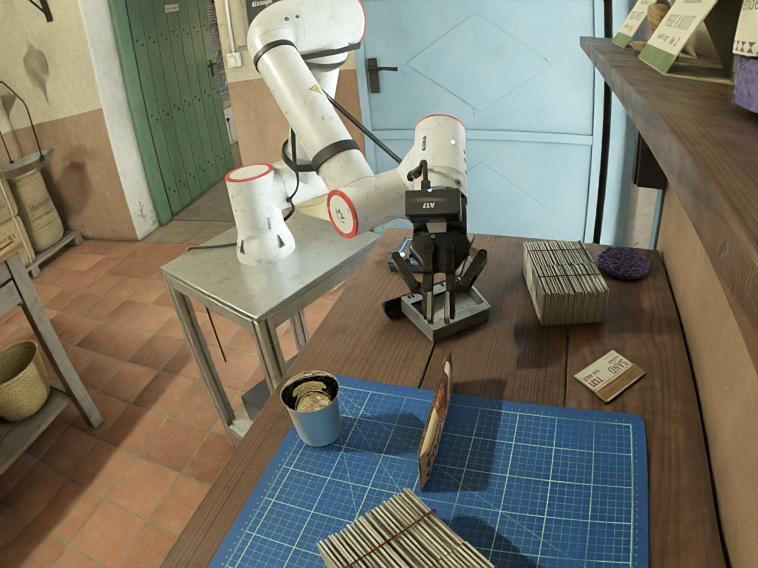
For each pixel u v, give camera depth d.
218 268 1.166
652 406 0.580
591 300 0.724
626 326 0.727
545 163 1.970
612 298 0.794
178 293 1.234
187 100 3.476
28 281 1.354
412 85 1.935
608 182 1.899
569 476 0.509
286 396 0.569
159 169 3.278
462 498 0.505
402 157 2.128
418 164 0.697
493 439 0.571
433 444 0.518
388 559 0.389
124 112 2.855
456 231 0.658
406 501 0.448
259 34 0.762
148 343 2.158
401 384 0.675
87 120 2.751
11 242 1.314
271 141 2.453
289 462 0.568
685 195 0.162
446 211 0.576
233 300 1.035
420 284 0.642
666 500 0.456
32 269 2.887
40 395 1.515
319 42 0.840
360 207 0.721
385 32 1.833
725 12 0.334
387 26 1.816
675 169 0.177
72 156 2.973
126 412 1.767
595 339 0.710
